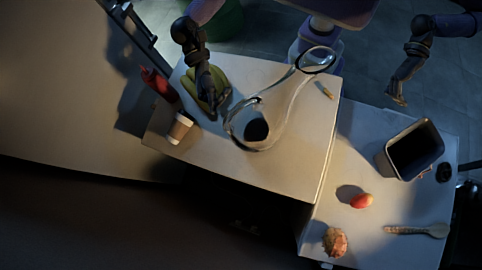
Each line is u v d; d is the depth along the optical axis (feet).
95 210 1.589
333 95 1.995
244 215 4.635
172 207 3.019
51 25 1.294
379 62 5.230
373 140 2.050
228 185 4.999
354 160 2.033
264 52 5.894
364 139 2.071
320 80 2.063
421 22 1.130
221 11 5.180
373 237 1.776
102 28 1.895
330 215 1.926
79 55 1.740
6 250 0.508
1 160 1.224
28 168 1.506
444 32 1.112
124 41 2.290
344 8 1.749
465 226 3.059
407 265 1.600
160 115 2.262
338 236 1.604
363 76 5.196
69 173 2.177
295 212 3.559
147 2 7.871
